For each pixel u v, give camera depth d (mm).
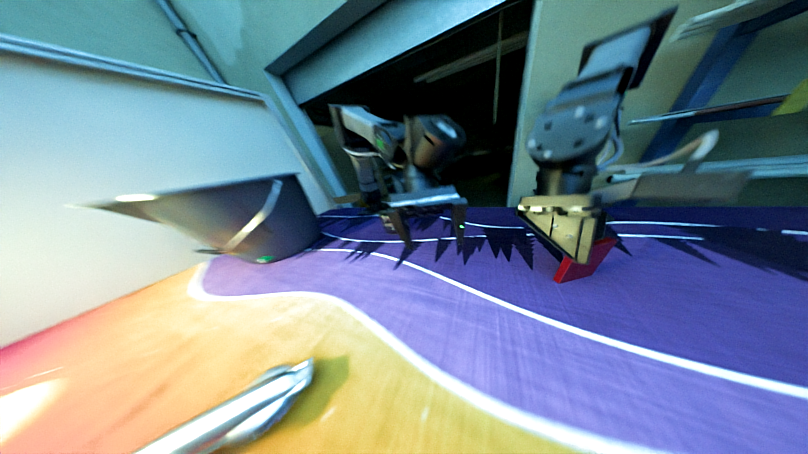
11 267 281
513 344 165
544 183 213
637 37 204
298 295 281
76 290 326
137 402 169
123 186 365
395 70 2679
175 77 408
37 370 223
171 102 417
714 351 137
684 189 127
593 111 131
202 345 219
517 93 4922
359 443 121
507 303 207
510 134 5759
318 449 122
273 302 275
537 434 113
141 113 382
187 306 300
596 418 115
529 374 142
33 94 290
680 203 952
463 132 194
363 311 230
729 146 763
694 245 248
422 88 3590
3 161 274
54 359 236
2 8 863
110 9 1111
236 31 1247
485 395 134
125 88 364
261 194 321
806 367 122
